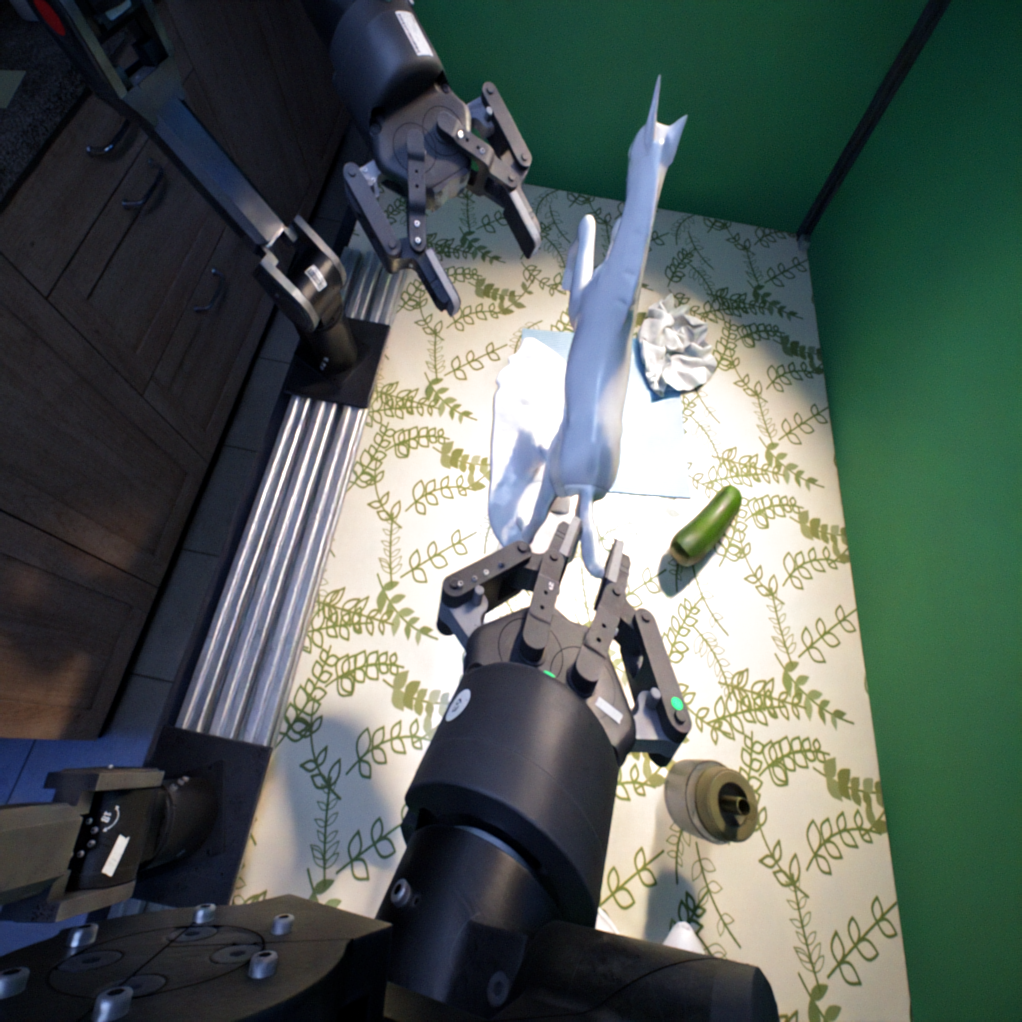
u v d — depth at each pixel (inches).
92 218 41.25
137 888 19.47
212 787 20.64
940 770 20.59
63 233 39.01
